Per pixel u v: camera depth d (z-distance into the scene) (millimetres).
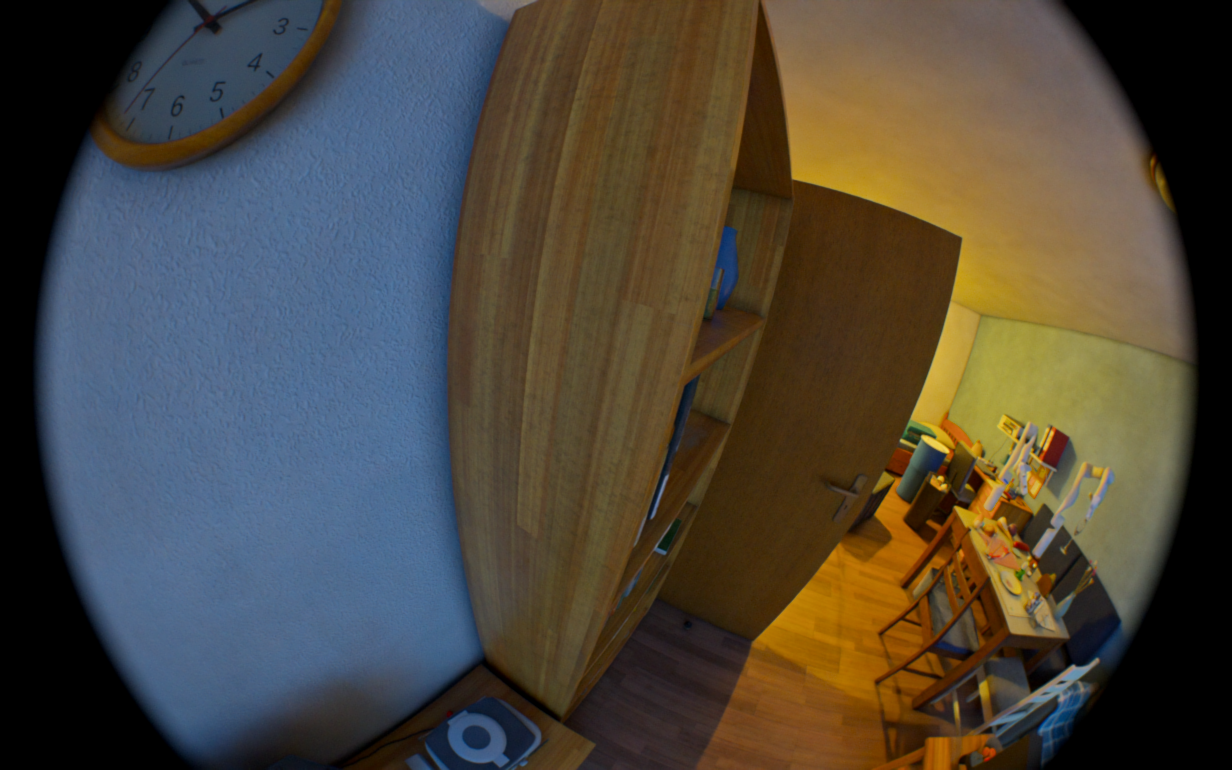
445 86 239
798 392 1007
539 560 376
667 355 236
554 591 380
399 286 304
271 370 199
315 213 194
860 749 535
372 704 339
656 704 942
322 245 213
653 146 204
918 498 2168
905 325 779
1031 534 1027
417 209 287
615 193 228
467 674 657
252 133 105
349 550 311
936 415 3639
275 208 158
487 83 276
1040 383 1500
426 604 466
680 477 703
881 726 612
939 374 3536
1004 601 545
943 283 679
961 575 783
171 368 100
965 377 3212
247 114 83
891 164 1087
